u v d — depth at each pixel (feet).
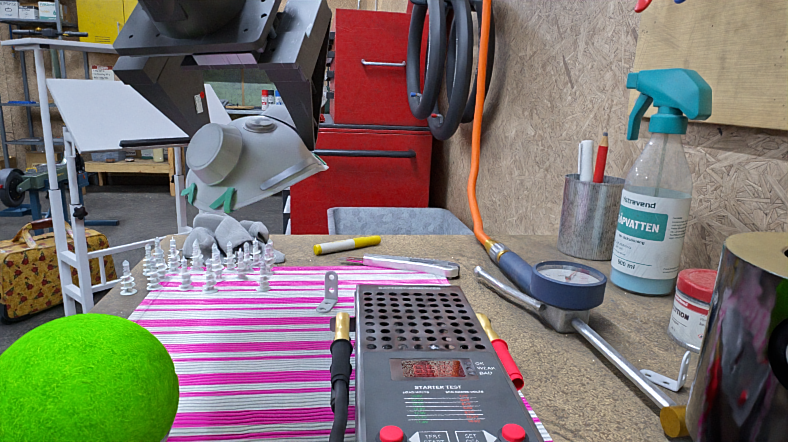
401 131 5.230
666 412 0.968
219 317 1.385
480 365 0.931
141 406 0.705
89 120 5.111
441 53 3.743
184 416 0.961
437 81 3.843
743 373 0.600
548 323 1.464
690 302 1.321
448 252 2.090
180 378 1.086
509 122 3.769
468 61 3.702
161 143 5.496
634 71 2.179
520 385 0.968
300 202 5.262
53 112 16.541
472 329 1.077
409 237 2.283
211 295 1.528
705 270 1.422
